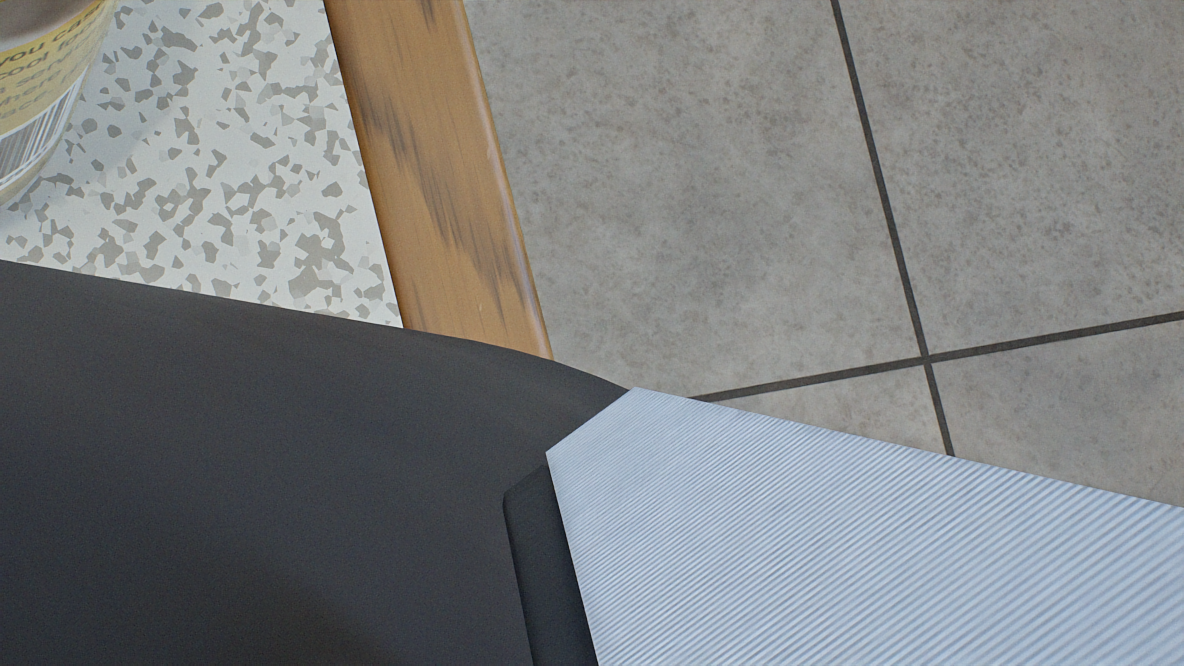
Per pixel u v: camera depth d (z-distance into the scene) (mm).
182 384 86
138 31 415
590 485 63
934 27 1368
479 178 430
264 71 422
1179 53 1421
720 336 1274
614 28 1297
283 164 418
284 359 108
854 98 1338
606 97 1285
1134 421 1349
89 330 89
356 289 417
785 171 1312
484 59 1266
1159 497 1342
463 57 435
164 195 410
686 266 1277
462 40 436
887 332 1309
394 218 423
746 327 1281
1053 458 1325
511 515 67
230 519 71
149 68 414
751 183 1303
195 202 411
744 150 1306
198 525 68
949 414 1310
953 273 1332
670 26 1309
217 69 419
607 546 56
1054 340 1344
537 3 1285
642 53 1299
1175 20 1426
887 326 1310
